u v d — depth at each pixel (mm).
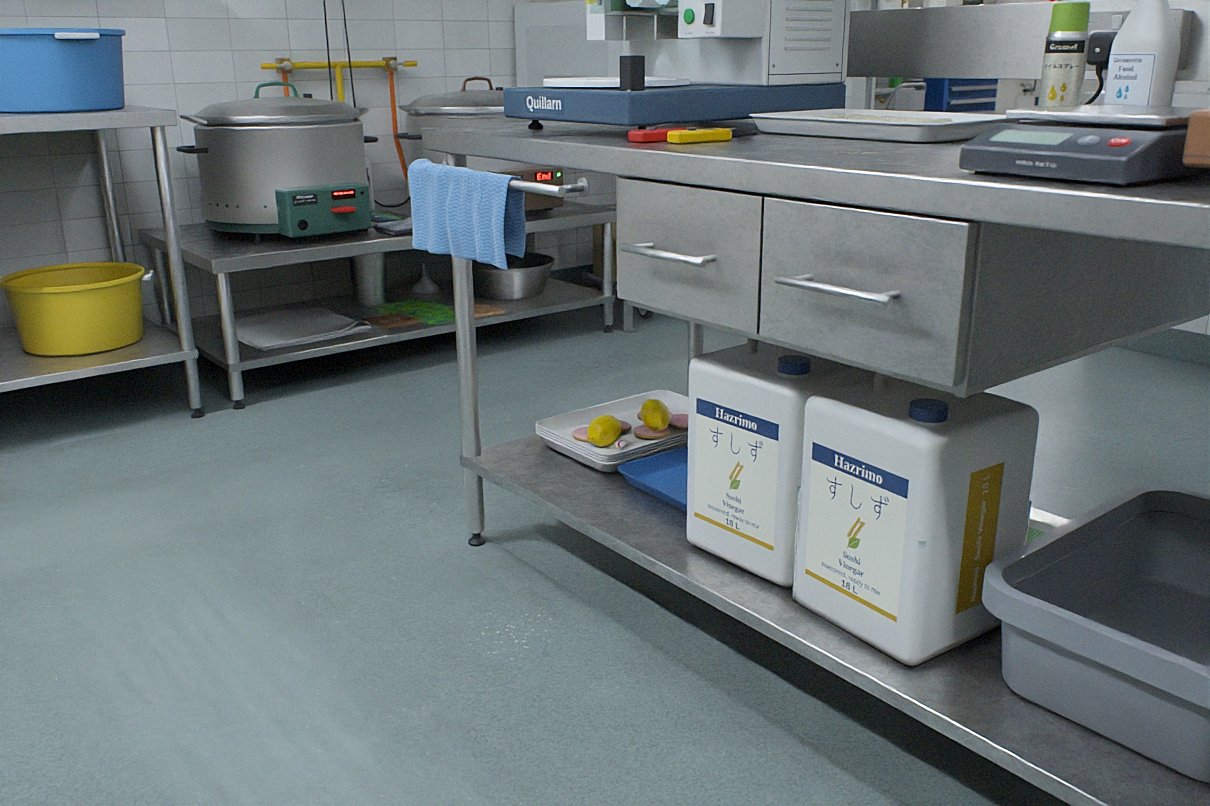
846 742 1573
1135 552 1582
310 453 2742
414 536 2263
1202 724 1150
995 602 1301
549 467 2094
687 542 1767
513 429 2901
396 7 3804
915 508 1328
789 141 1582
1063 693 1280
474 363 2096
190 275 3587
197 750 1571
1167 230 942
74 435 2892
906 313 1192
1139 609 1531
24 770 1531
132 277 2959
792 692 1697
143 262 3483
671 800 1455
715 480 1660
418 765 1533
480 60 4062
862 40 1994
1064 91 1525
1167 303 1434
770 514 1582
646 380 3322
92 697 1704
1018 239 1167
